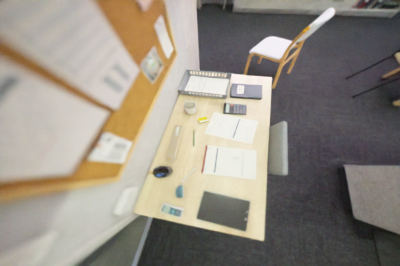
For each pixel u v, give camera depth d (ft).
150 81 1.773
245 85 3.117
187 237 3.933
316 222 3.937
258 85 3.099
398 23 7.524
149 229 4.059
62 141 0.886
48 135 0.803
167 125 2.861
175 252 3.803
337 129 5.098
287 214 4.052
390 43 6.892
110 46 1.071
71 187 1.005
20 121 0.672
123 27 1.154
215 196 2.226
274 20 8.194
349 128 5.092
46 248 0.934
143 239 3.955
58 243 1.066
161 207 2.155
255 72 6.500
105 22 0.984
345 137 4.954
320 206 4.097
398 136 4.877
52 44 0.724
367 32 7.331
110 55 1.090
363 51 6.745
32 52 0.658
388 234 3.730
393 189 3.061
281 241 3.794
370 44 6.931
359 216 3.568
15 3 0.575
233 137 2.675
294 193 4.275
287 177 4.481
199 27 8.259
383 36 7.137
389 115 5.236
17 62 0.621
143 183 2.391
